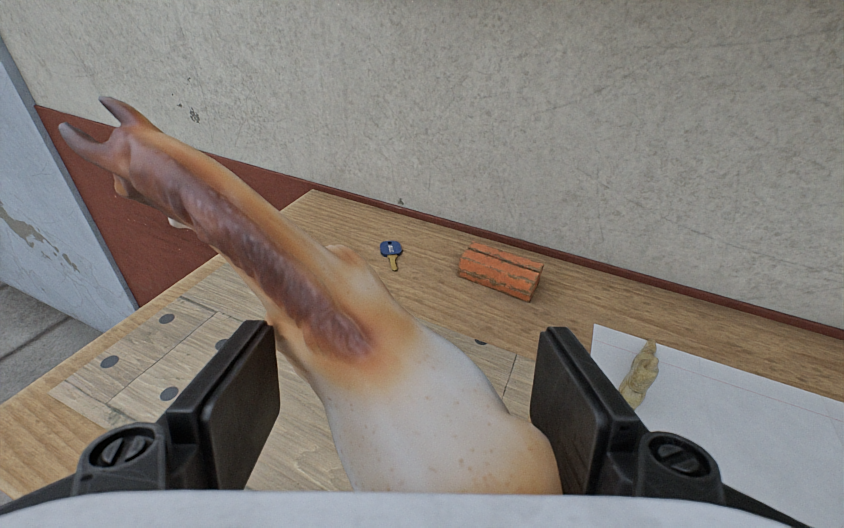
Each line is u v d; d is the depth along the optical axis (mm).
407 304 457
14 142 965
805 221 407
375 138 564
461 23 438
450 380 108
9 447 311
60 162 947
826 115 357
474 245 506
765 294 462
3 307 1560
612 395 82
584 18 391
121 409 339
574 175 478
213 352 390
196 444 76
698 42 366
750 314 473
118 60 692
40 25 726
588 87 422
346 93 544
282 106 601
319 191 654
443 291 478
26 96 856
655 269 500
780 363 417
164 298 445
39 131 893
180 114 702
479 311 454
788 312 462
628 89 408
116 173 103
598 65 407
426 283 488
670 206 452
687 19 360
